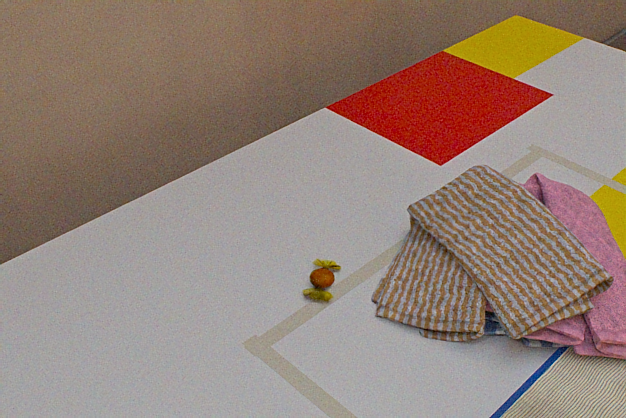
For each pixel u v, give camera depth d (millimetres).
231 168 902
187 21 919
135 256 769
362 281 741
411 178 888
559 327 645
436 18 1335
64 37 804
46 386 632
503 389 634
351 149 939
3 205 844
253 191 864
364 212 833
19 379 638
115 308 708
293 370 648
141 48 886
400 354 665
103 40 842
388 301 703
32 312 702
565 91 1070
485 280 667
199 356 661
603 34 1974
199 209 835
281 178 886
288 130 975
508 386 637
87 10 810
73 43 816
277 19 1035
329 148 940
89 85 856
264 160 917
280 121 1142
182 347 669
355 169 903
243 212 831
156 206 839
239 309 708
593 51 1180
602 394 627
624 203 852
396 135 967
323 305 714
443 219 747
